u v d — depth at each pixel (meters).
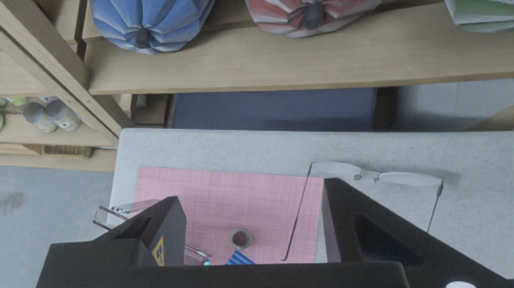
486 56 0.425
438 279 0.080
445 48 0.440
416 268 0.083
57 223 1.625
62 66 0.549
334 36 0.487
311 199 0.484
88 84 0.637
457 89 0.794
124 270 0.089
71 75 0.578
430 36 0.447
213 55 0.551
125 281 0.087
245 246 0.490
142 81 0.595
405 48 0.455
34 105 0.984
